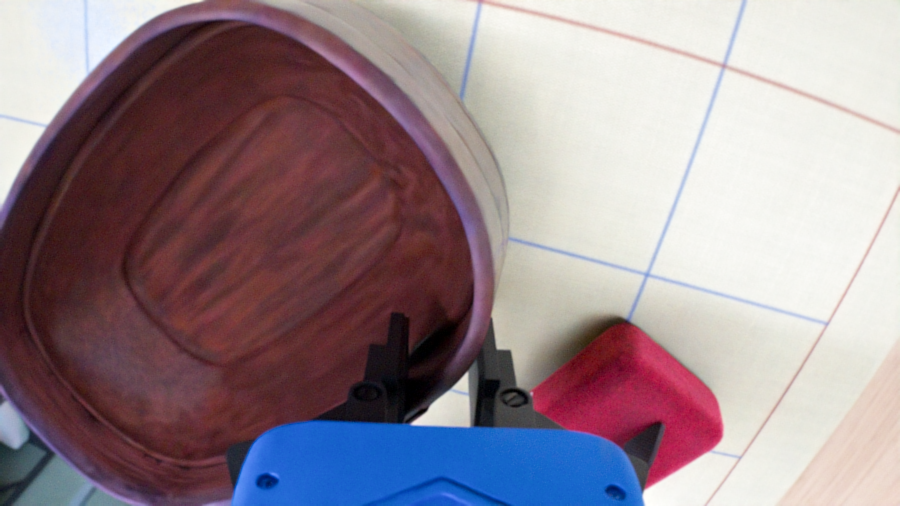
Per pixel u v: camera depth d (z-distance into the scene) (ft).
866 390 0.971
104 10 0.816
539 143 0.807
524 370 1.009
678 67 0.716
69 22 0.836
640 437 0.855
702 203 0.801
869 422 1.007
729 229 0.811
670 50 0.707
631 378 0.818
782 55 0.676
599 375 0.843
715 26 0.679
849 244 0.779
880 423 1.003
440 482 0.426
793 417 0.955
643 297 0.894
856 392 0.907
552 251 0.886
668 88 0.733
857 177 0.728
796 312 0.853
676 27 0.691
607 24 0.708
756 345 0.897
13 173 1.027
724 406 0.970
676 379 0.854
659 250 0.850
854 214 0.755
